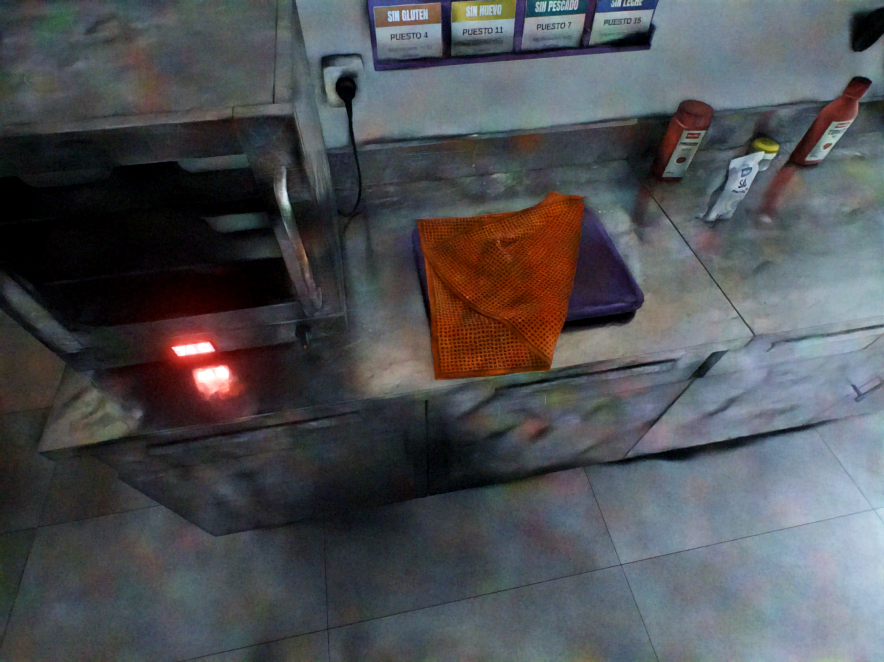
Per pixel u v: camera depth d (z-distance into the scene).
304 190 0.580
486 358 0.822
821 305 0.908
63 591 1.361
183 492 1.018
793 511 1.519
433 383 0.794
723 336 0.860
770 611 1.350
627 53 0.999
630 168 1.172
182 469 0.926
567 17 0.900
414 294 0.913
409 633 1.308
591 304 0.886
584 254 0.968
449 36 0.895
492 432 1.077
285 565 1.408
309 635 1.303
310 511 1.288
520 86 1.013
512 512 1.508
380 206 1.072
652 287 0.931
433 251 0.956
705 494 1.549
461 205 1.078
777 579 1.400
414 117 1.024
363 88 0.903
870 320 0.904
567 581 1.390
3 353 1.852
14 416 1.690
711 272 0.958
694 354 0.877
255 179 0.556
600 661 1.274
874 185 1.140
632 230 1.032
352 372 0.805
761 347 0.981
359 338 0.848
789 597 1.372
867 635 1.317
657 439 1.360
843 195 1.115
